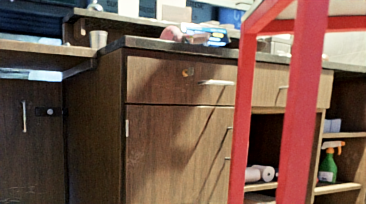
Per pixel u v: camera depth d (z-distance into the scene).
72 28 1.371
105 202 1.128
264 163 1.660
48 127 1.383
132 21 1.353
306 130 0.454
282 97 1.230
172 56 1.016
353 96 1.647
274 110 1.253
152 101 0.991
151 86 0.980
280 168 0.491
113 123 1.021
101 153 1.123
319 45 0.431
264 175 1.408
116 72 0.974
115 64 0.975
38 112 1.342
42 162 1.399
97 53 1.084
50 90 1.359
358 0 0.596
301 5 0.436
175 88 1.018
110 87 1.018
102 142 1.108
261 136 1.663
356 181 1.667
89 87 1.170
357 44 1.590
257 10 0.626
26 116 1.336
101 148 1.120
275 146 1.595
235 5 1.877
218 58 1.093
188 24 1.416
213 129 1.114
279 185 0.493
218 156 1.146
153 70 0.973
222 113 1.118
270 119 1.607
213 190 1.165
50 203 1.449
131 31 1.484
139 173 1.018
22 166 1.366
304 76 0.441
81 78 1.232
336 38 1.673
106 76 1.037
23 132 1.342
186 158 1.087
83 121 1.251
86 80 1.190
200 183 1.133
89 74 1.160
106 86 1.044
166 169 1.060
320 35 0.429
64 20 1.349
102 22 1.350
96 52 1.079
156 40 0.954
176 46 0.986
